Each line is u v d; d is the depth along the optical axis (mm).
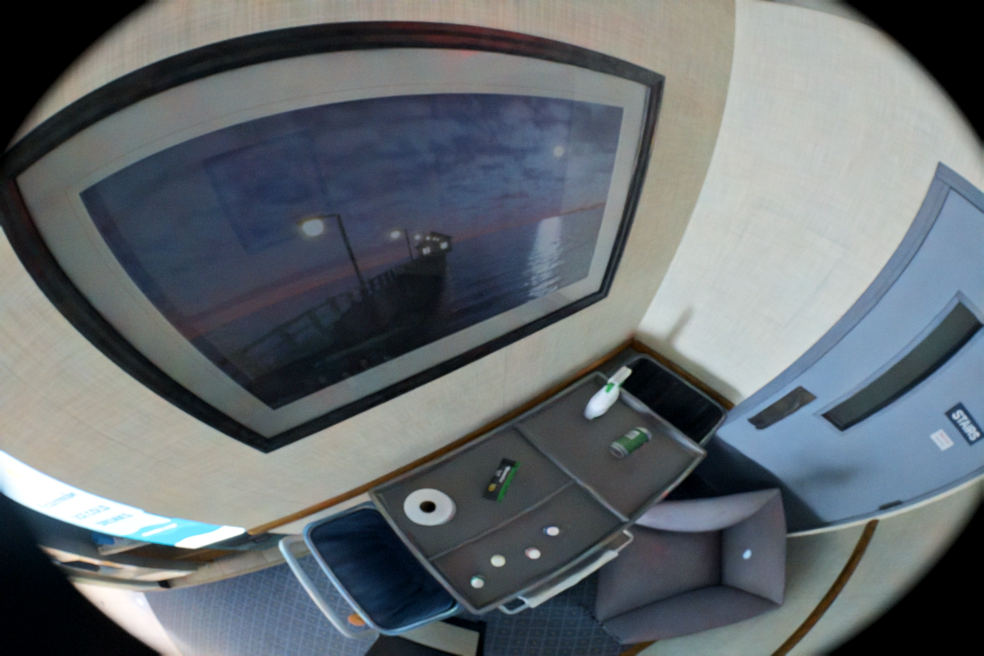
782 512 716
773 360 773
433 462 758
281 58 114
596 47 244
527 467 792
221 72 96
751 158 533
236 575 847
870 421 490
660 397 1168
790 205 526
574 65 240
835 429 609
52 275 86
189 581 667
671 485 674
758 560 600
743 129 493
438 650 461
